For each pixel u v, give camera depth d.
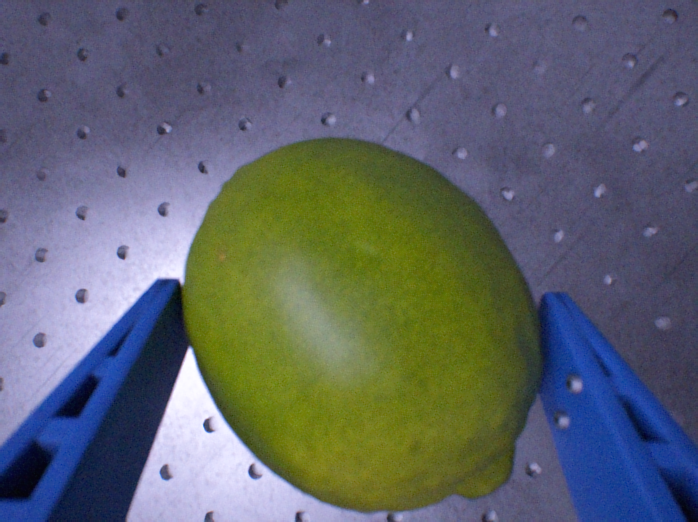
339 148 0.087
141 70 0.484
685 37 0.452
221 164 0.468
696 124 0.442
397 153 0.090
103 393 0.072
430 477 0.078
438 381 0.072
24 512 0.058
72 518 0.062
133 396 0.078
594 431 0.074
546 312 0.093
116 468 0.073
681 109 0.445
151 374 0.084
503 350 0.076
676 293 0.427
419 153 0.456
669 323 0.427
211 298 0.081
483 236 0.082
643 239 0.434
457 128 0.456
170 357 0.093
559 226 0.440
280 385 0.074
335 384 0.071
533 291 0.435
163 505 0.436
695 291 0.426
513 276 0.083
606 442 0.070
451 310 0.073
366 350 0.070
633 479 0.064
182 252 0.461
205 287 0.082
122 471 0.075
